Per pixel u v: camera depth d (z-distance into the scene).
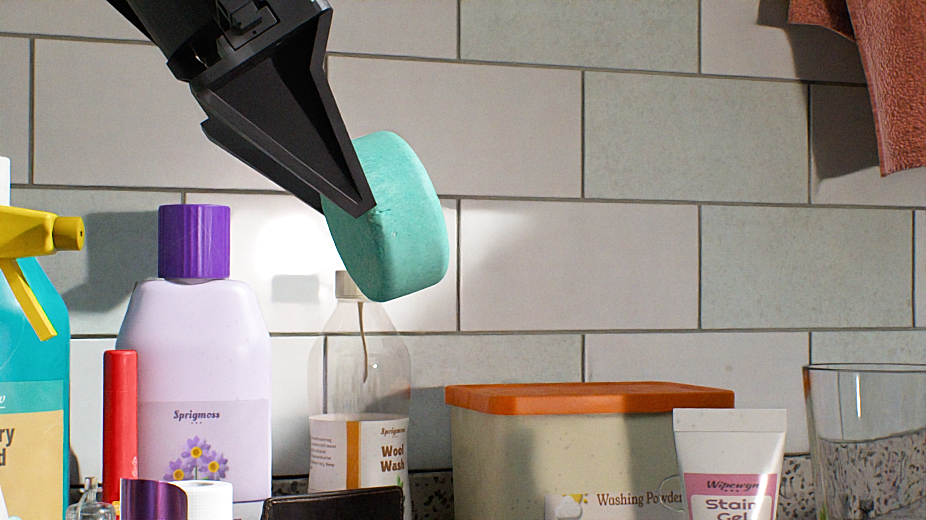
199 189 1.059
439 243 0.626
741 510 0.786
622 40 1.177
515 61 1.144
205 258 0.951
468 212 1.128
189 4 0.619
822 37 1.243
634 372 1.175
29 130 1.017
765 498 0.790
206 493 0.899
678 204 1.192
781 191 1.226
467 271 1.127
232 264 1.063
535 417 0.969
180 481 0.933
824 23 1.174
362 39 1.101
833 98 1.245
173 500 0.602
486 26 1.136
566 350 1.154
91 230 1.029
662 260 1.185
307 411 1.080
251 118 0.601
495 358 1.133
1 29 1.010
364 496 0.934
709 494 0.790
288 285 1.078
